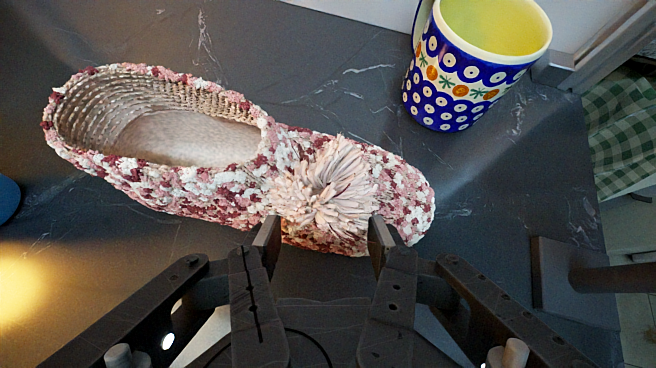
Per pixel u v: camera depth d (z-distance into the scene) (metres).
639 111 0.492
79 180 0.224
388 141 0.265
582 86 0.301
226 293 0.105
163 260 0.204
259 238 0.123
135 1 0.316
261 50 0.301
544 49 0.188
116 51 0.283
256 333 0.062
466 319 0.102
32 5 0.301
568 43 0.293
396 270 0.092
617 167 0.637
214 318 0.191
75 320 0.184
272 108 0.270
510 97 0.302
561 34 0.287
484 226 0.236
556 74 0.298
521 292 0.216
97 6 0.308
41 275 0.194
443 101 0.229
